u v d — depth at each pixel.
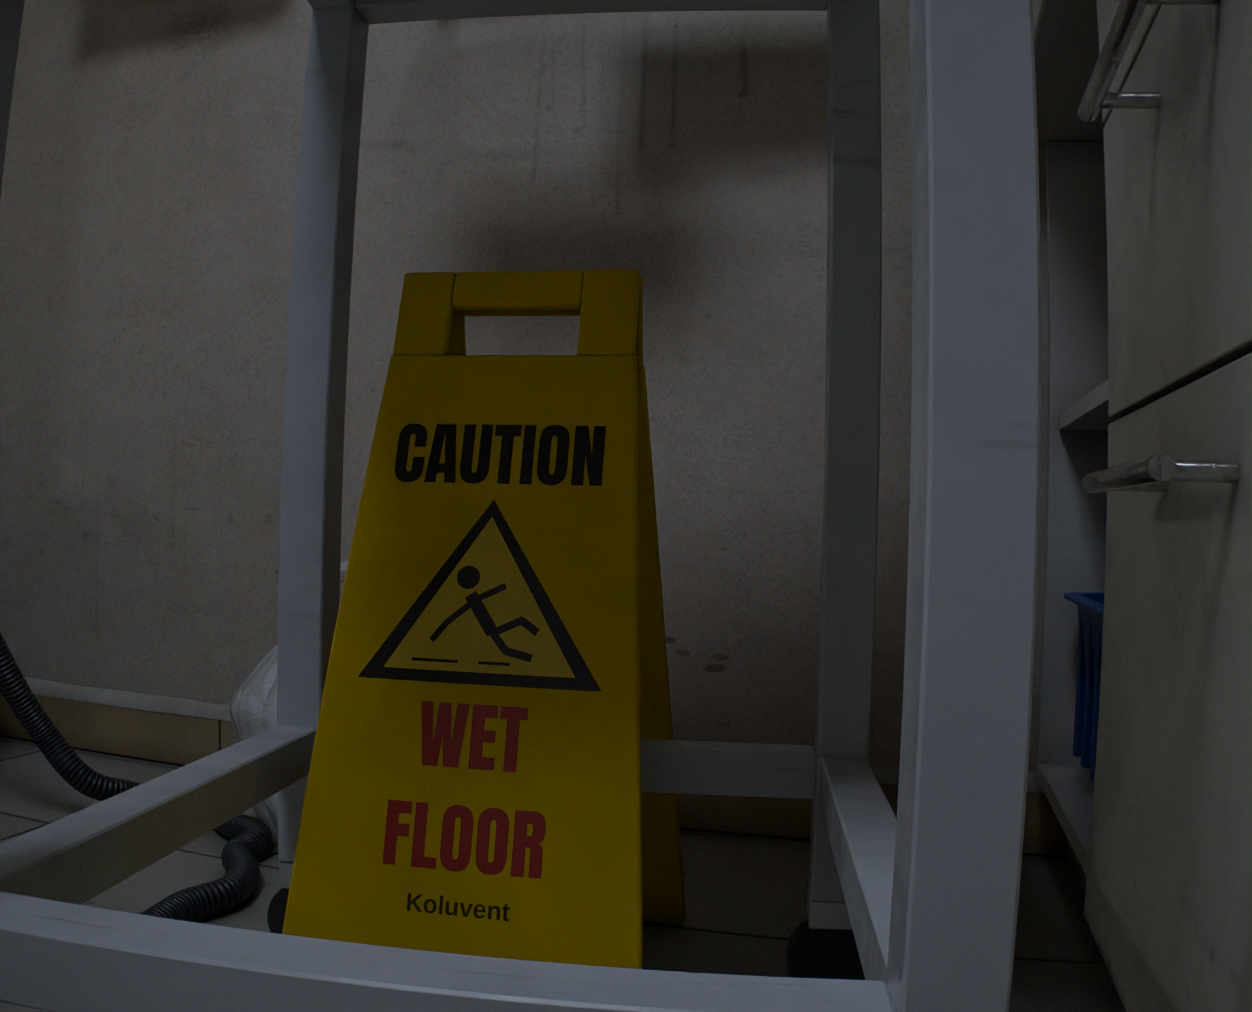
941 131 0.352
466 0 0.826
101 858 0.525
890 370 1.226
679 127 1.294
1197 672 0.471
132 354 1.503
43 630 1.543
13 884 0.450
